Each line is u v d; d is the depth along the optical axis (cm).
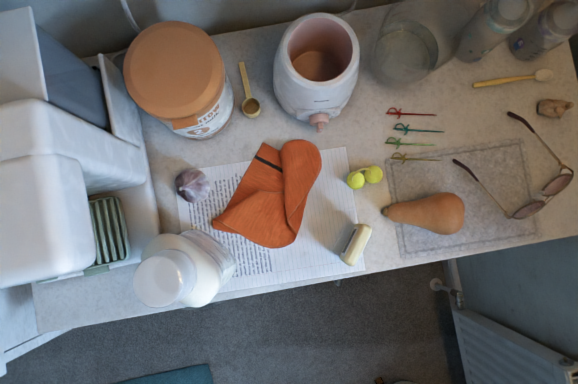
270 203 67.3
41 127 37.8
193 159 68.4
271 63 69.6
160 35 53.0
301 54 65.6
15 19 41.7
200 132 63.3
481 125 68.9
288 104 63.1
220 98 56.9
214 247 59.9
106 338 149.4
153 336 149.4
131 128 62.4
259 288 66.9
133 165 59.4
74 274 64.3
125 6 51.5
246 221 66.4
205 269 47.3
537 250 94.2
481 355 117.4
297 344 149.2
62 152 40.1
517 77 68.2
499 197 67.7
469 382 129.7
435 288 150.1
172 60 52.7
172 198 68.0
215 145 68.6
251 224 66.7
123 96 61.5
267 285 66.9
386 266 67.2
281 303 150.3
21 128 37.4
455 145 68.6
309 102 58.7
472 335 122.4
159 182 68.2
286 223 67.3
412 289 150.7
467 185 67.9
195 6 63.9
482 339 114.7
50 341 149.3
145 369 148.6
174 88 52.5
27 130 37.4
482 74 69.5
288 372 148.5
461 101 69.2
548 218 67.7
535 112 69.0
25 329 72.9
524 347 93.9
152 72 52.6
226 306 150.2
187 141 68.7
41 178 37.3
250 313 150.0
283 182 67.8
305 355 148.9
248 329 149.6
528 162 68.4
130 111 63.4
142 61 52.7
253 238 66.4
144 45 52.9
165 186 68.1
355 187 65.8
